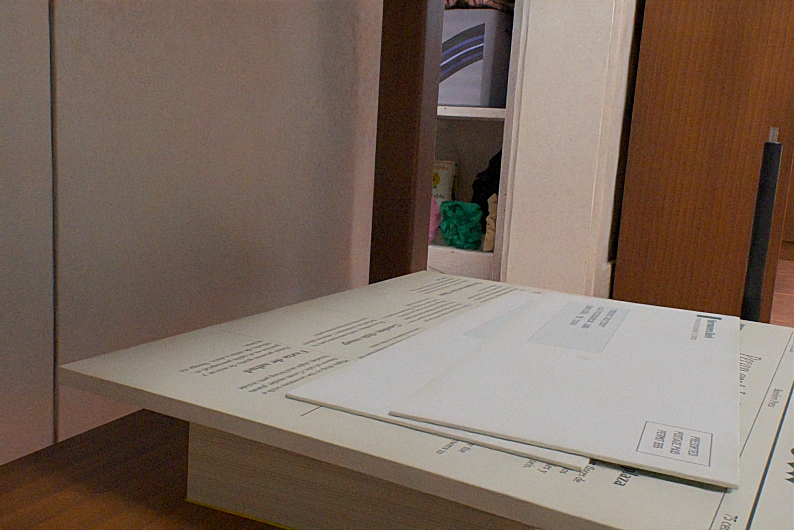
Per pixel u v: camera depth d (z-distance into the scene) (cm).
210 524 27.6
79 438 34.3
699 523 20.8
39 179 37.8
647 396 29.5
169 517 28.0
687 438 25.6
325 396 27.8
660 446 24.8
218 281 50.6
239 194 51.5
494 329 38.9
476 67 163.4
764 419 29.0
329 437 24.7
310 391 28.3
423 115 58.8
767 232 46.0
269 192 54.4
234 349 33.5
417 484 23.0
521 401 28.0
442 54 166.2
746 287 46.8
